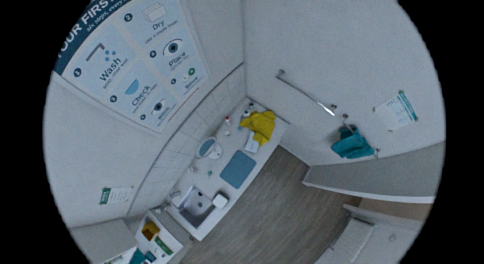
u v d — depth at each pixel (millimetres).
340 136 660
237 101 1081
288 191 1540
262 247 1250
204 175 941
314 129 875
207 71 511
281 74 642
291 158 1693
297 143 1321
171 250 537
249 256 1193
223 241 1303
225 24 386
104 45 85
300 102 747
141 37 167
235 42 533
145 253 471
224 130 1061
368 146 443
